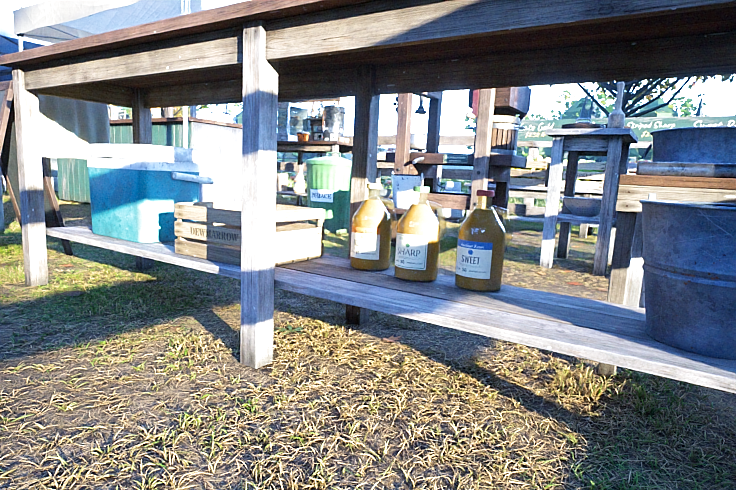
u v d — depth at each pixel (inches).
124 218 66.35
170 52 49.89
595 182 171.85
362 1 36.42
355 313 61.77
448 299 43.08
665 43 41.48
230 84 71.53
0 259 89.11
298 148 243.55
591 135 102.37
